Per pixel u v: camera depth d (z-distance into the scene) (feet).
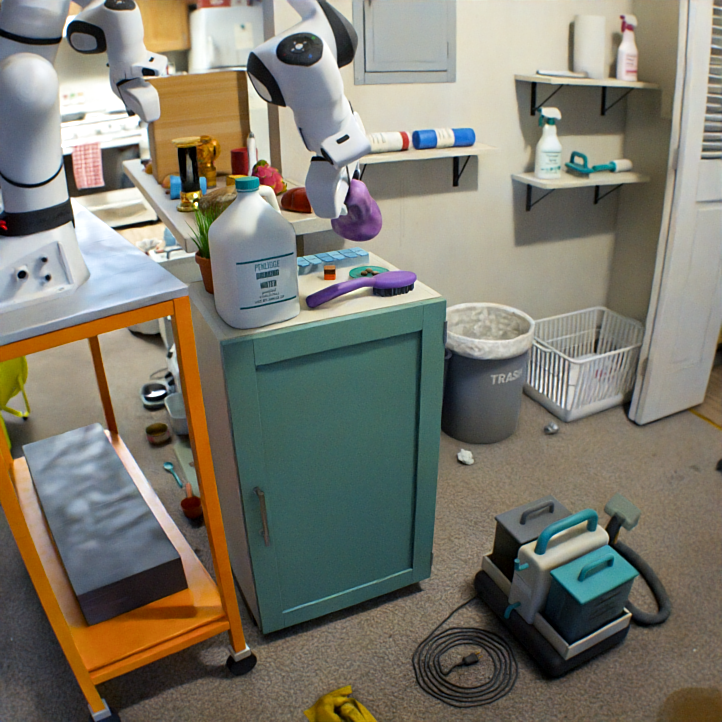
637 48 7.301
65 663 4.760
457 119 6.895
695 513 6.131
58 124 3.046
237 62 15.543
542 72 6.861
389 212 7.045
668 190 6.406
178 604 4.498
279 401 4.103
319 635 5.098
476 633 5.040
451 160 7.081
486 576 5.297
